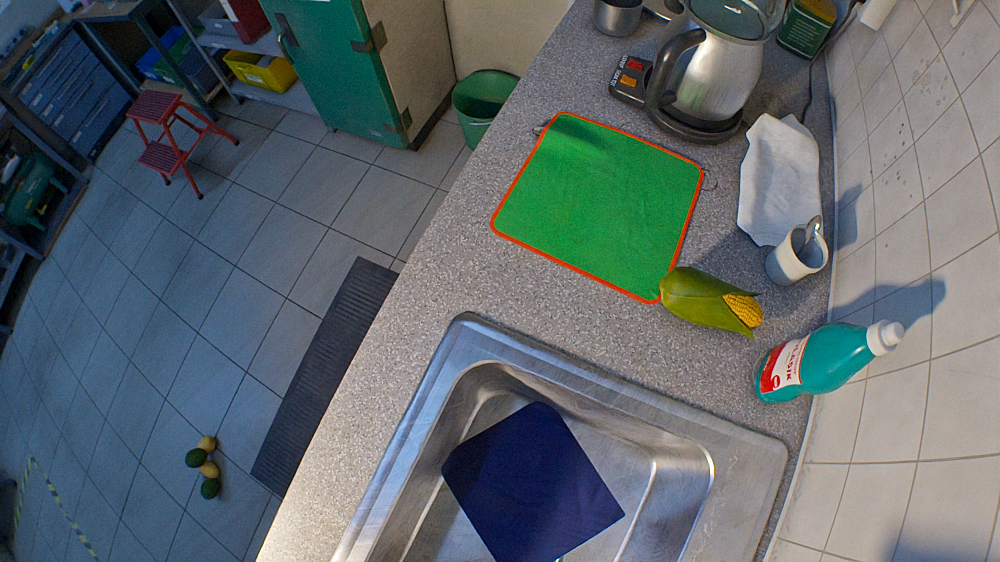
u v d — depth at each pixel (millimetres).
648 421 446
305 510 416
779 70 673
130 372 1371
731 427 433
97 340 1432
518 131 612
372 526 408
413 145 1679
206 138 1862
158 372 1372
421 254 539
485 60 1568
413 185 1655
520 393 620
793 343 410
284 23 1116
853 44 565
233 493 1194
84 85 1599
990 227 210
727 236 534
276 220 1625
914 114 360
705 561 374
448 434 532
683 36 430
